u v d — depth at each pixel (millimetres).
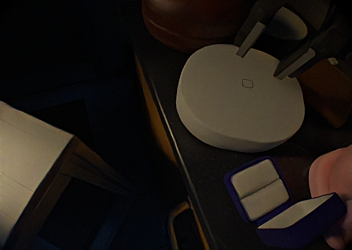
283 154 187
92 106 1196
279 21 278
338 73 225
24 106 1158
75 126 1122
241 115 156
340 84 216
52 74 1098
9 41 795
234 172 155
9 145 162
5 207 139
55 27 835
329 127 207
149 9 182
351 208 106
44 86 1165
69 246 649
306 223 100
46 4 712
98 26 908
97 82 1280
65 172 183
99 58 1098
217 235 150
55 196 185
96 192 745
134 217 939
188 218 313
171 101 203
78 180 759
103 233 766
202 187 167
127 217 937
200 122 153
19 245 148
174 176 327
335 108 198
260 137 150
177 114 197
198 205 161
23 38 815
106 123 1152
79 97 1218
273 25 271
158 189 1009
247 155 183
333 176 143
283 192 157
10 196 144
